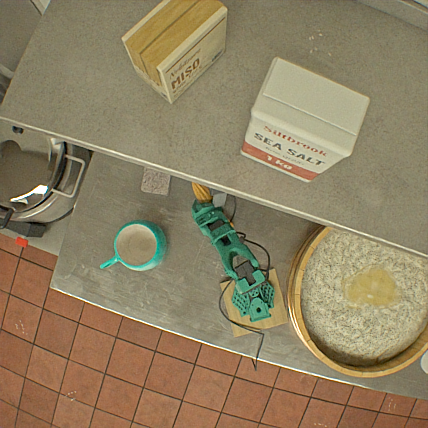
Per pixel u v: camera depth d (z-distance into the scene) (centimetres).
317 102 31.9
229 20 48.5
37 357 179.4
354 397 177.3
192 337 95.1
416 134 47.1
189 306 95.8
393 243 46.1
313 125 31.9
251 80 47.8
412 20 47.4
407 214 46.3
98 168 98.7
